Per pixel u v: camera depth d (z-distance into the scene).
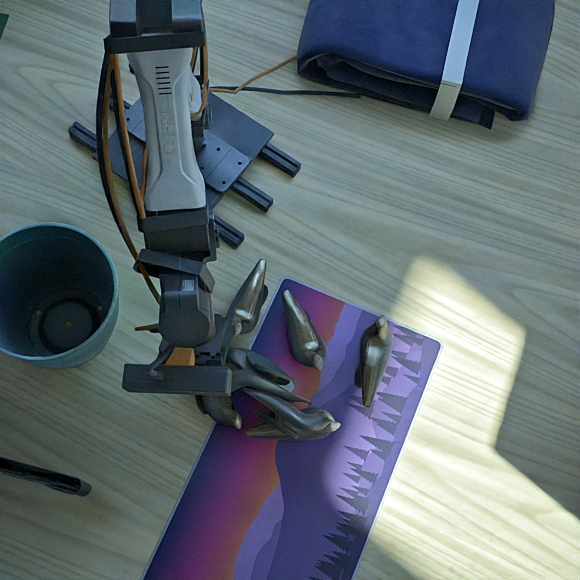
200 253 0.946
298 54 1.273
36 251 1.086
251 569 1.062
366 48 1.226
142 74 0.818
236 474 1.101
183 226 0.896
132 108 1.239
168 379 0.939
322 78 1.295
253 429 1.096
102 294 1.145
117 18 0.794
